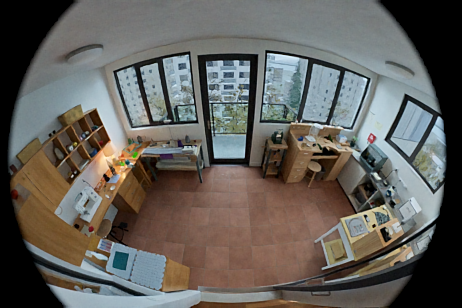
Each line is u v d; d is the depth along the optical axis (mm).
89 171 1518
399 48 251
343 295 376
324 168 2526
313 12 388
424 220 579
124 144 2416
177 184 2654
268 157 2379
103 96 1689
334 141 2202
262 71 1765
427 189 628
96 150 1515
